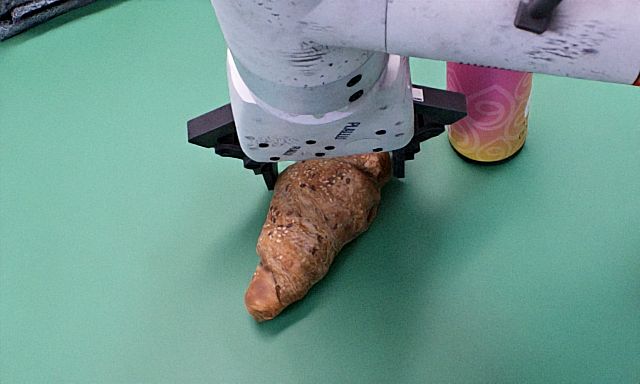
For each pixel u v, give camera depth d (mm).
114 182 735
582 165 705
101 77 788
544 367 631
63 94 783
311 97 497
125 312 679
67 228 719
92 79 788
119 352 665
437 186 707
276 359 651
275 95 502
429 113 619
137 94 776
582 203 689
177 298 681
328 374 643
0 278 703
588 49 405
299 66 463
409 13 408
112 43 805
